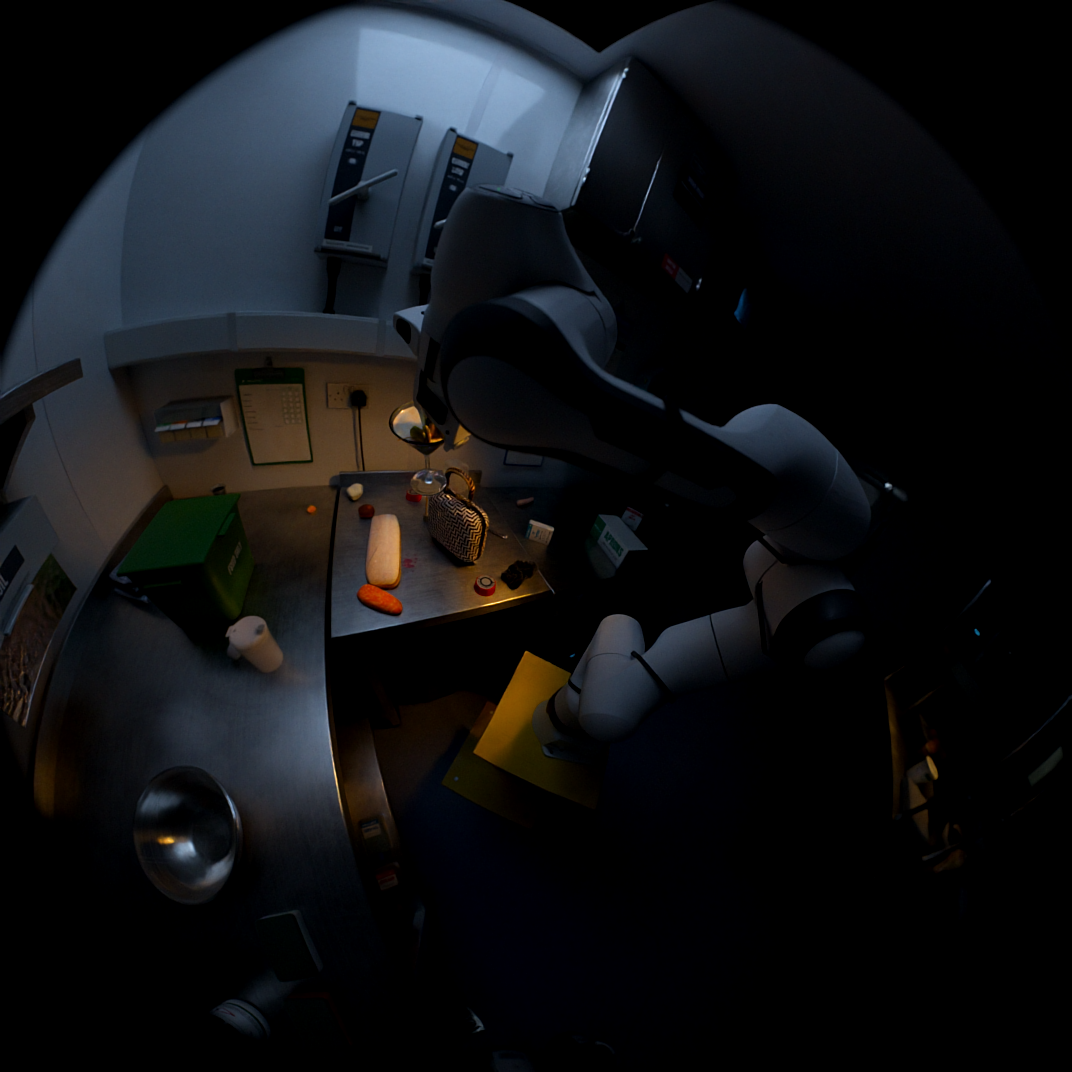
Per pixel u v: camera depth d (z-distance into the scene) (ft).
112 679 0.555
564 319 0.425
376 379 2.478
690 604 8.149
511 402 0.442
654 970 1.267
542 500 4.285
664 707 4.955
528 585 2.569
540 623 3.124
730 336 4.478
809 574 0.689
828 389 6.209
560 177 1.553
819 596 0.618
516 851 2.538
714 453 0.445
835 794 2.076
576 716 1.592
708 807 3.366
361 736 2.693
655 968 1.291
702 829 3.044
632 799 3.394
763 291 3.832
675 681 1.113
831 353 4.272
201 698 0.896
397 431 1.185
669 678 1.125
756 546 0.971
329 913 0.485
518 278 0.502
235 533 1.397
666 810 3.292
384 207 1.244
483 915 1.796
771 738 4.698
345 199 1.055
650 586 4.523
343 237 1.266
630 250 2.069
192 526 1.076
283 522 2.190
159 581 0.821
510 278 0.496
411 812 2.587
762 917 1.661
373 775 2.402
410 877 1.685
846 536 0.545
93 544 0.698
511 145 1.321
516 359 0.385
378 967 0.362
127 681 0.630
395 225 1.554
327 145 0.727
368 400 2.551
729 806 3.386
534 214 0.366
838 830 1.518
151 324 0.724
